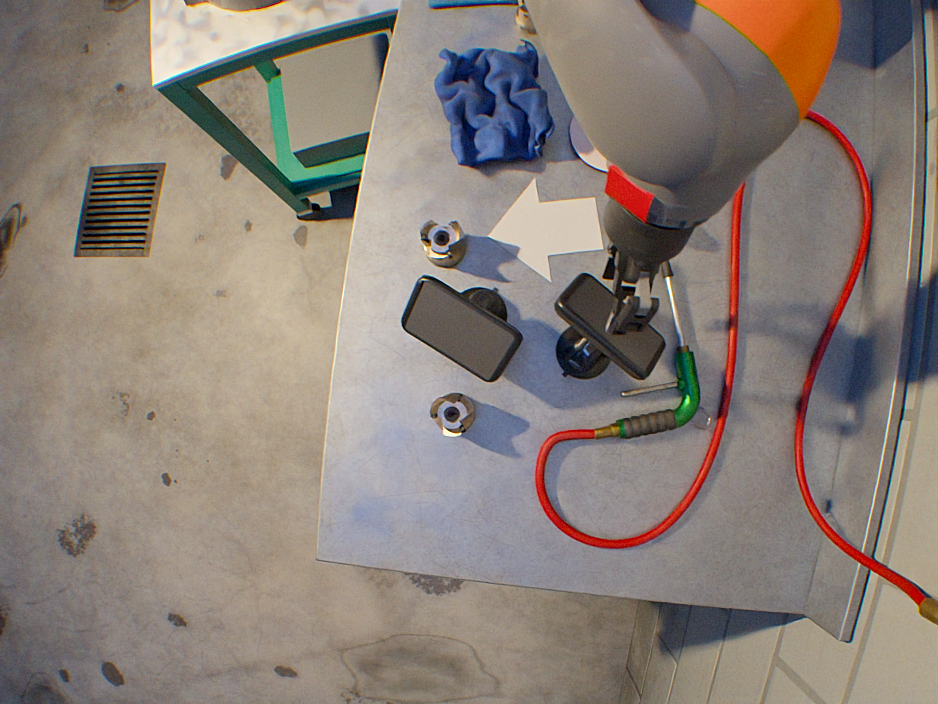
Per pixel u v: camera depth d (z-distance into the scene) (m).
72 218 1.374
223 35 0.640
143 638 1.638
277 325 1.500
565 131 0.641
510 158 0.632
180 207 1.408
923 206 0.593
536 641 1.720
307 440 1.565
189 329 1.479
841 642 0.711
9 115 1.266
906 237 0.602
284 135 1.205
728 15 0.231
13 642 1.607
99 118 1.317
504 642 1.714
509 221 0.658
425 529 0.722
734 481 0.738
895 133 0.608
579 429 0.700
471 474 0.714
